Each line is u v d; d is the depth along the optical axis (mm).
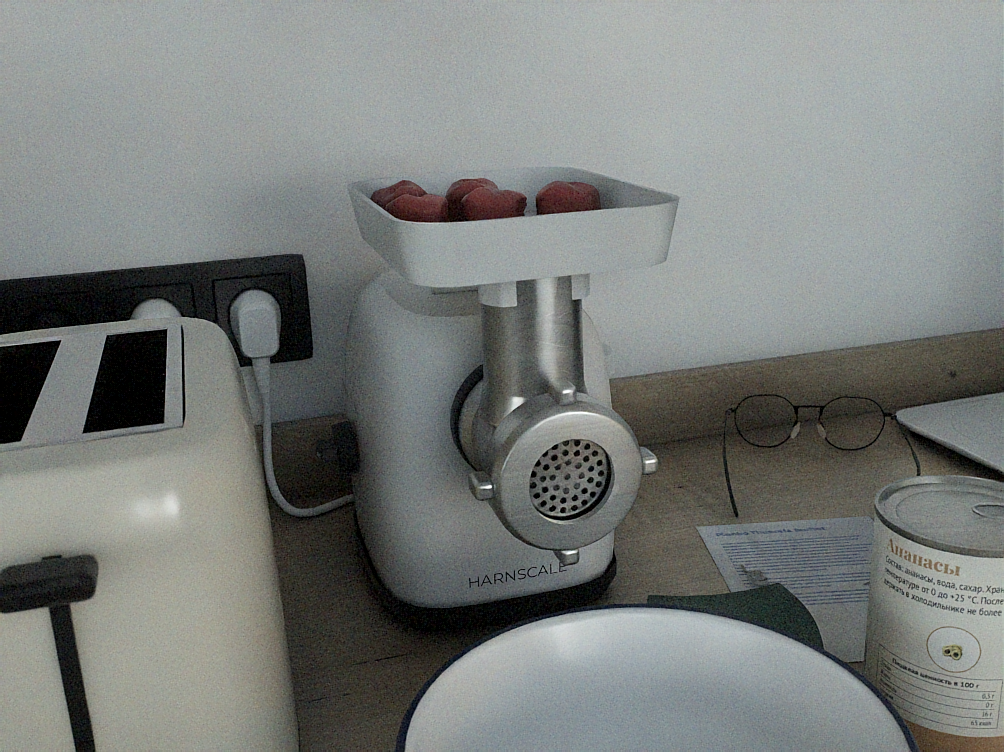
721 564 699
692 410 912
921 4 884
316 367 826
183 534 412
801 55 867
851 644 603
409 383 584
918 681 498
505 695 485
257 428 814
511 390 523
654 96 841
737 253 902
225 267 776
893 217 935
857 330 958
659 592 669
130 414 603
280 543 757
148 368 598
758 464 860
